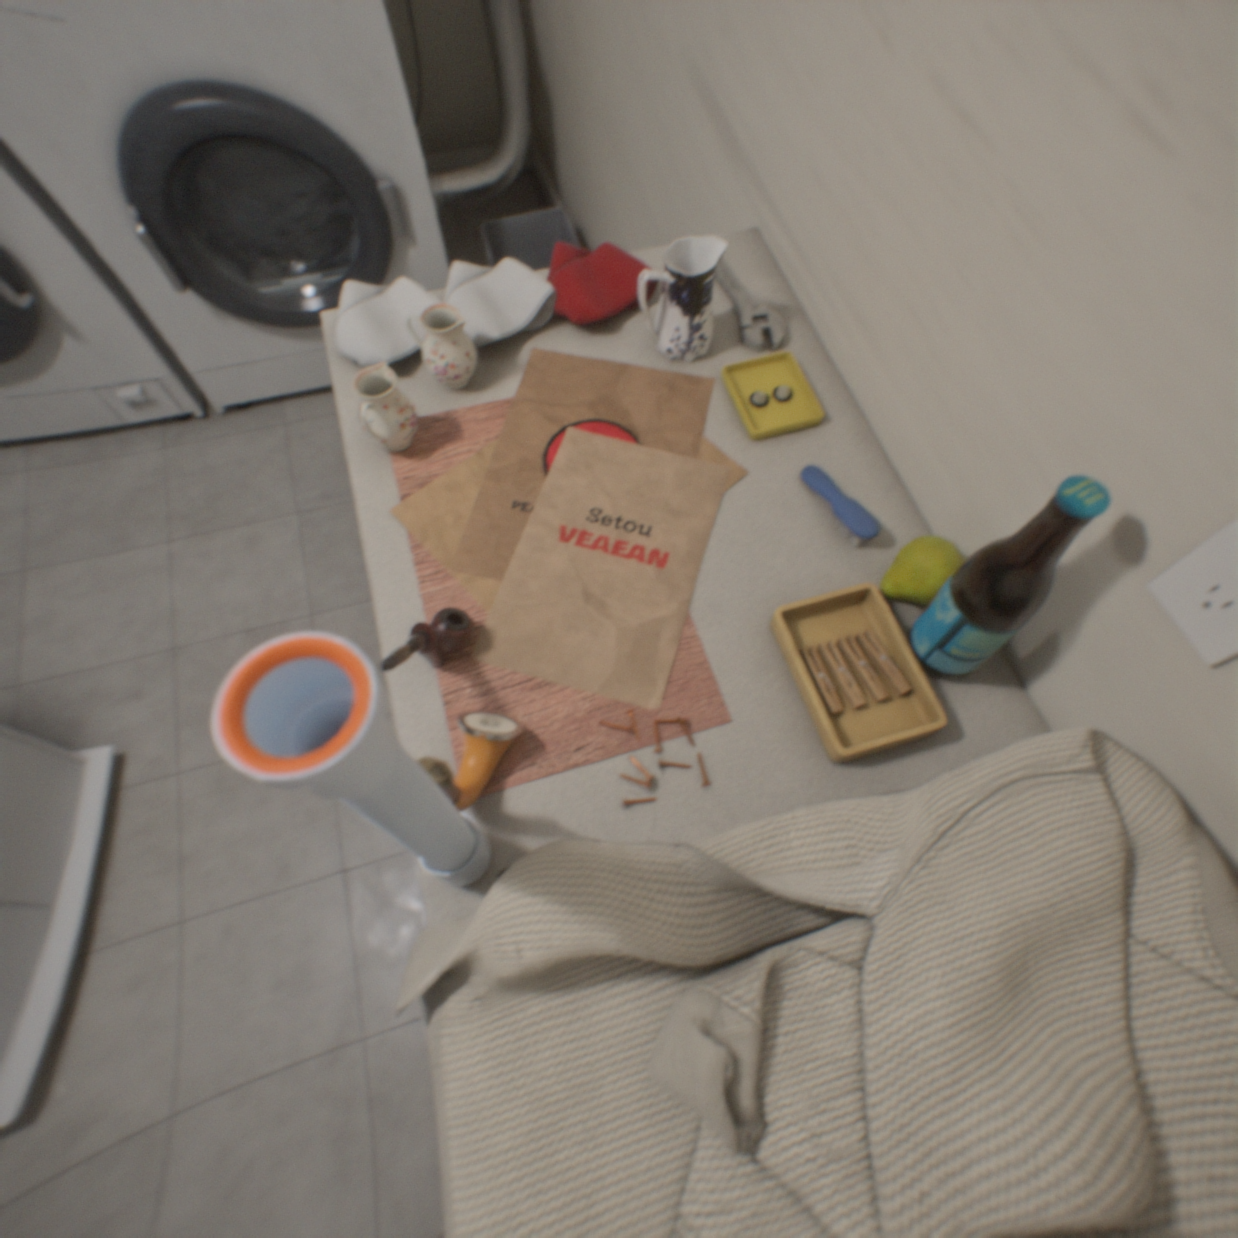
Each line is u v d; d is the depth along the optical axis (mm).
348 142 1549
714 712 718
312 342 1910
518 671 734
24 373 1794
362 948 1449
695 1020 476
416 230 1740
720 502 833
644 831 667
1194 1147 478
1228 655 520
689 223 1296
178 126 1427
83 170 1500
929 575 723
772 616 768
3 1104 1313
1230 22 468
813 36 816
